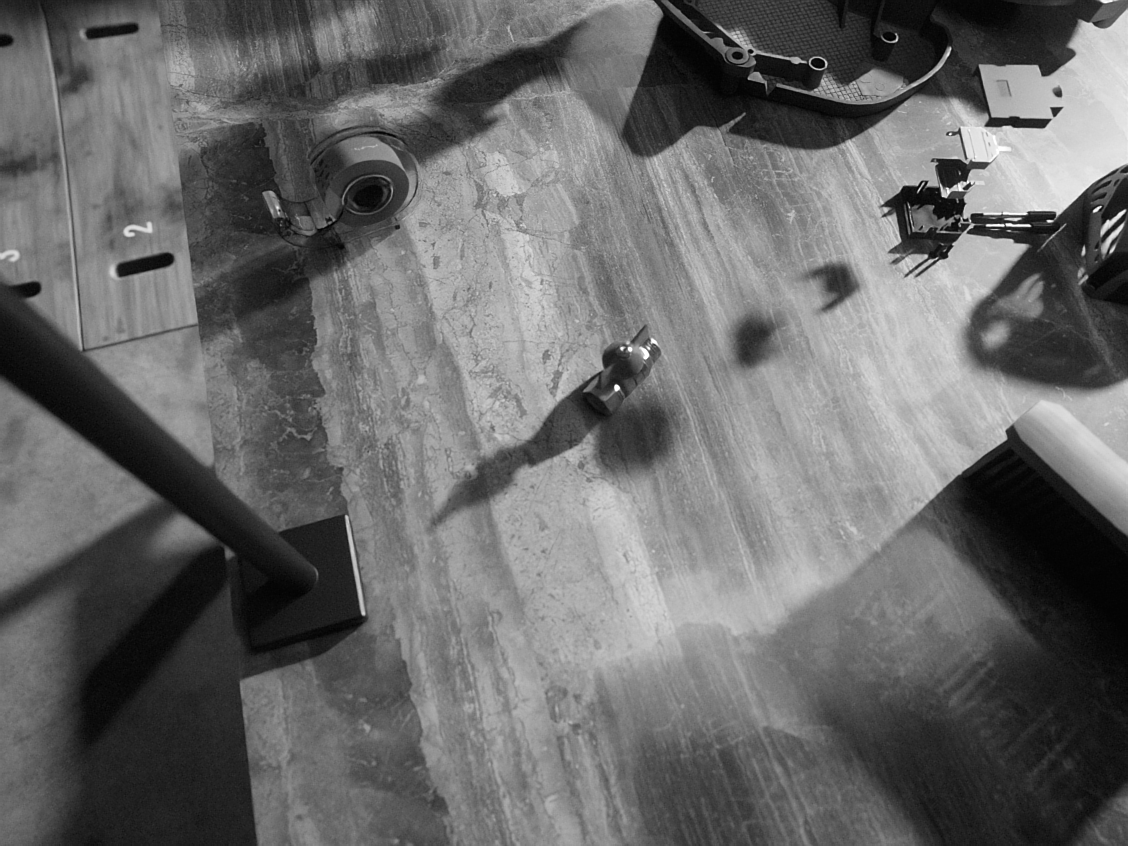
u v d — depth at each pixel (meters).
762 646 0.425
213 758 1.201
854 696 0.416
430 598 0.429
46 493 1.366
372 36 0.607
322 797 0.387
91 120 1.720
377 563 0.436
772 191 0.558
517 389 0.485
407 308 0.507
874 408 0.488
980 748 0.407
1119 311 0.524
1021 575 0.447
